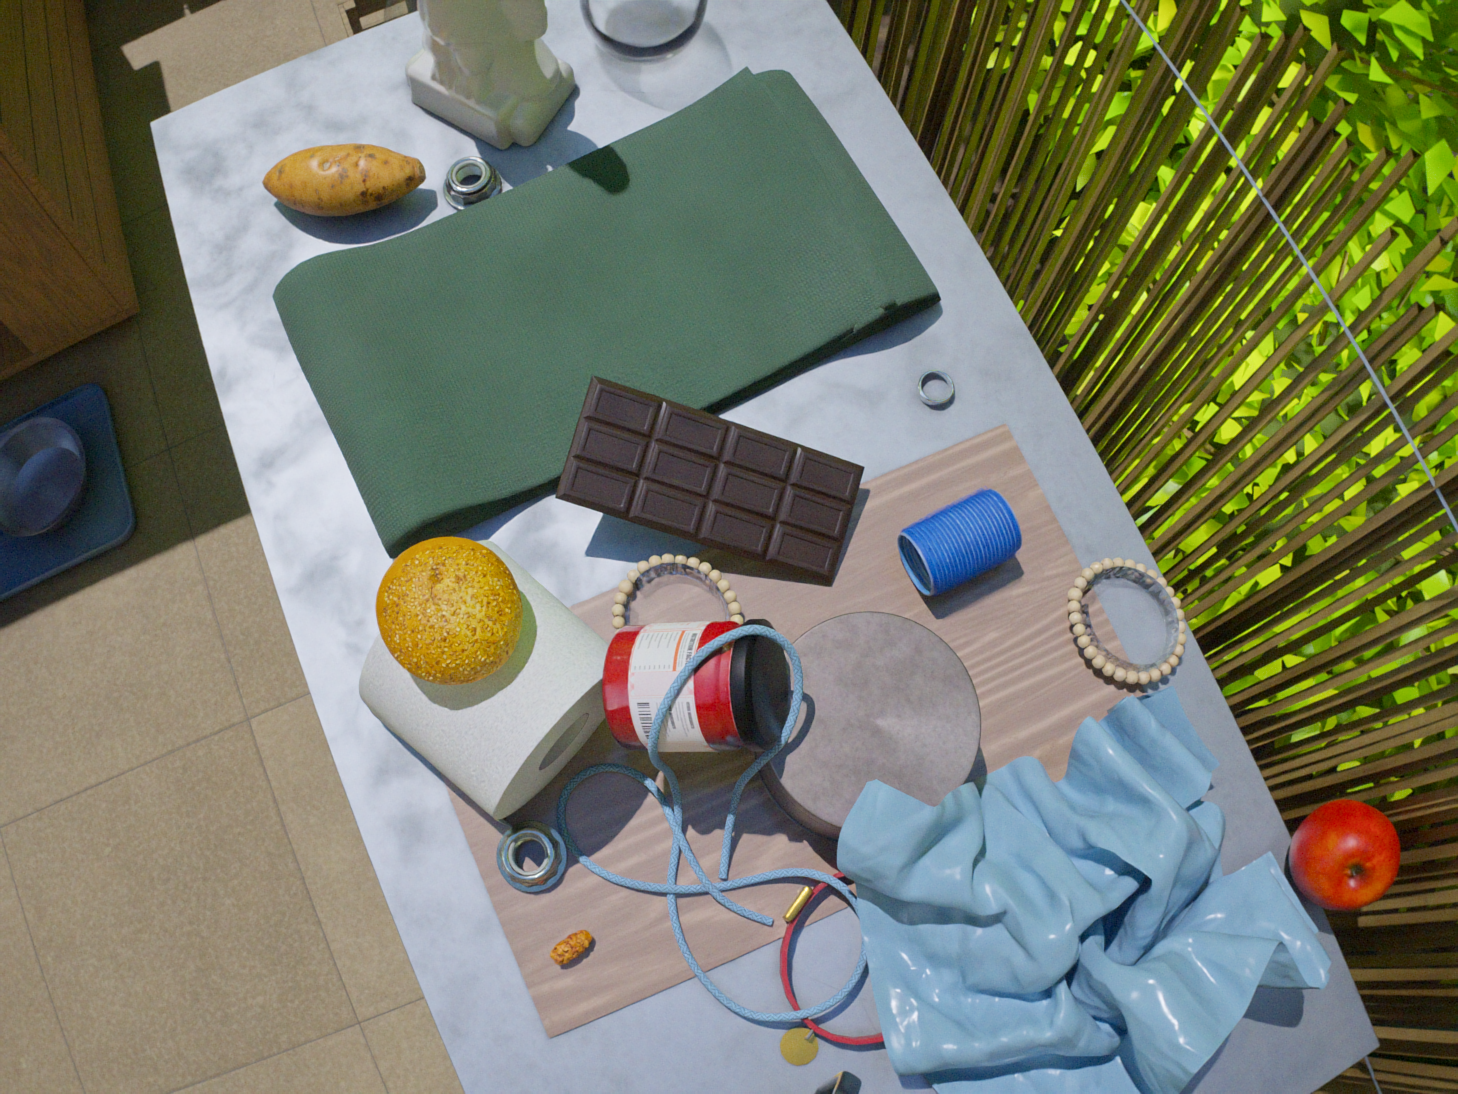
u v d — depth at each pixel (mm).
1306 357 977
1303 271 947
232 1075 1345
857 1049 658
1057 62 709
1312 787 753
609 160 802
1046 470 763
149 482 1564
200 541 1542
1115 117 1247
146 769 1451
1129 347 797
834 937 677
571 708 605
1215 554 786
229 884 1415
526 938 669
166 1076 1339
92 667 1487
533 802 692
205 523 1550
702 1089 649
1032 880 627
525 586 640
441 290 770
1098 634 731
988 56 801
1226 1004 590
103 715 1469
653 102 836
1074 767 682
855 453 762
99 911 1395
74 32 1642
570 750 680
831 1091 613
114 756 1454
